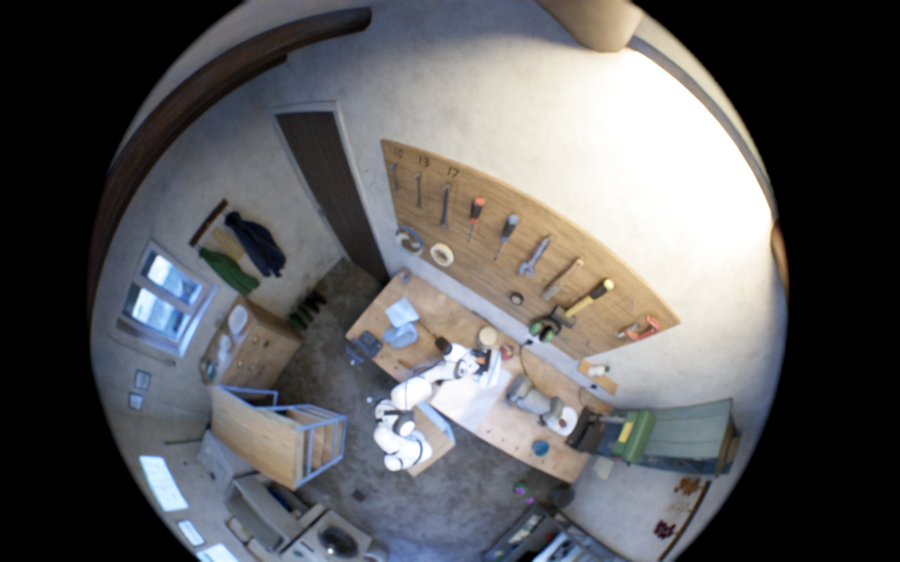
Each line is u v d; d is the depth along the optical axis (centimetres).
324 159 101.0
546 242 55.6
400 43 28.8
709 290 25.1
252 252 134.6
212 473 80.6
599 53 11.9
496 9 13.0
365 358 222.0
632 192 31.5
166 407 75.1
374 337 134.0
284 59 36.6
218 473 82.9
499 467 176.5
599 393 116.9
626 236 40.6
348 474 170.6
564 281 63.1
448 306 149.3
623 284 49.8
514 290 93.4
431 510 156.6
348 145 78.0
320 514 142.9
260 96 67.0
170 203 53.7
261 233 141.0
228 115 58.2
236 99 54.1
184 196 63.2
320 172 117.4
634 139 22.2
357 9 15.6
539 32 14.8
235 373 138.1
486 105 37.9
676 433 48.4
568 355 105.0
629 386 85.1
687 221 23.2
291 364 215.7
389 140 64.9
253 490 93.4
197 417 123.6
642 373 70.2
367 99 51.7
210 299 120.1
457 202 72.1
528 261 68.3
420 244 104.4
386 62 35.9
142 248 42.7
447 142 54.4
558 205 49.8
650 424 60.3
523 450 111.3
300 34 14.4
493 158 50.7
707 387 35.4
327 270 260.8
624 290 50.9
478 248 86.4
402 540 136.8
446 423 185.9
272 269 164.8
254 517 80.5
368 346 129.2
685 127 10.1
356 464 176.3
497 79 30.3
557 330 89.4
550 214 52.1
